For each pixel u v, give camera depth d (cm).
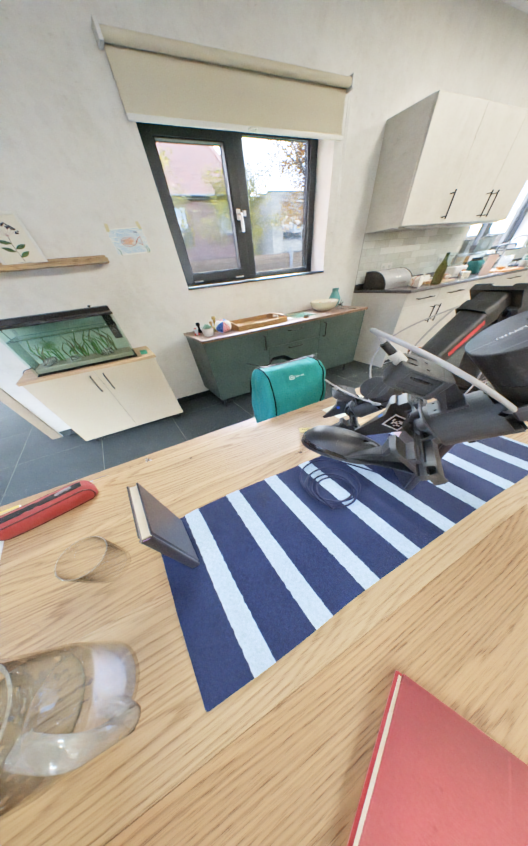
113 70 100.3
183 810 21.2
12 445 196.3
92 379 147.9
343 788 21.4
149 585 37.3
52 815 21.7
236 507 47.9
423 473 19.4
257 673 27.8
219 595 34.9
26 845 20.6
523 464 49.9
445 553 37.0
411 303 210.1
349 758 22.6
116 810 21.6
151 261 149.9
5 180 107.0
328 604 32.8
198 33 104.4
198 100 115.5
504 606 30.9
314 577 35.7
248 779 22.2
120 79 102.4
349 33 124.3
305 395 89.6
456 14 138.0
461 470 50.1
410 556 36.9
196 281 180.2
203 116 119.5
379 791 19.8
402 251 233.1
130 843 20.2
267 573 36.8
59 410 154.3
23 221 116.9
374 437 62.2
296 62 122.6
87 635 32.7
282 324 178.7
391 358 19.7
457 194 182.8
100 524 47.9
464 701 24.8
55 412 154.0
